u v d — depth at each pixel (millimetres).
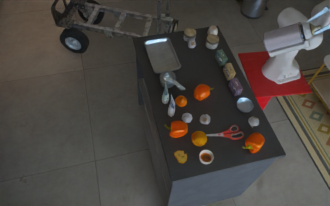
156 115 1373
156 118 1364
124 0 3109
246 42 2843
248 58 1721
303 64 2714
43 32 2765
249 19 3043
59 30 2793
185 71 1542
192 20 2988
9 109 2264
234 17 3049
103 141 2150
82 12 2736
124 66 2582
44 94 2362
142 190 1960
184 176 1210
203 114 1391
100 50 2675
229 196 1830
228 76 1495
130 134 2195
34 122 2211
